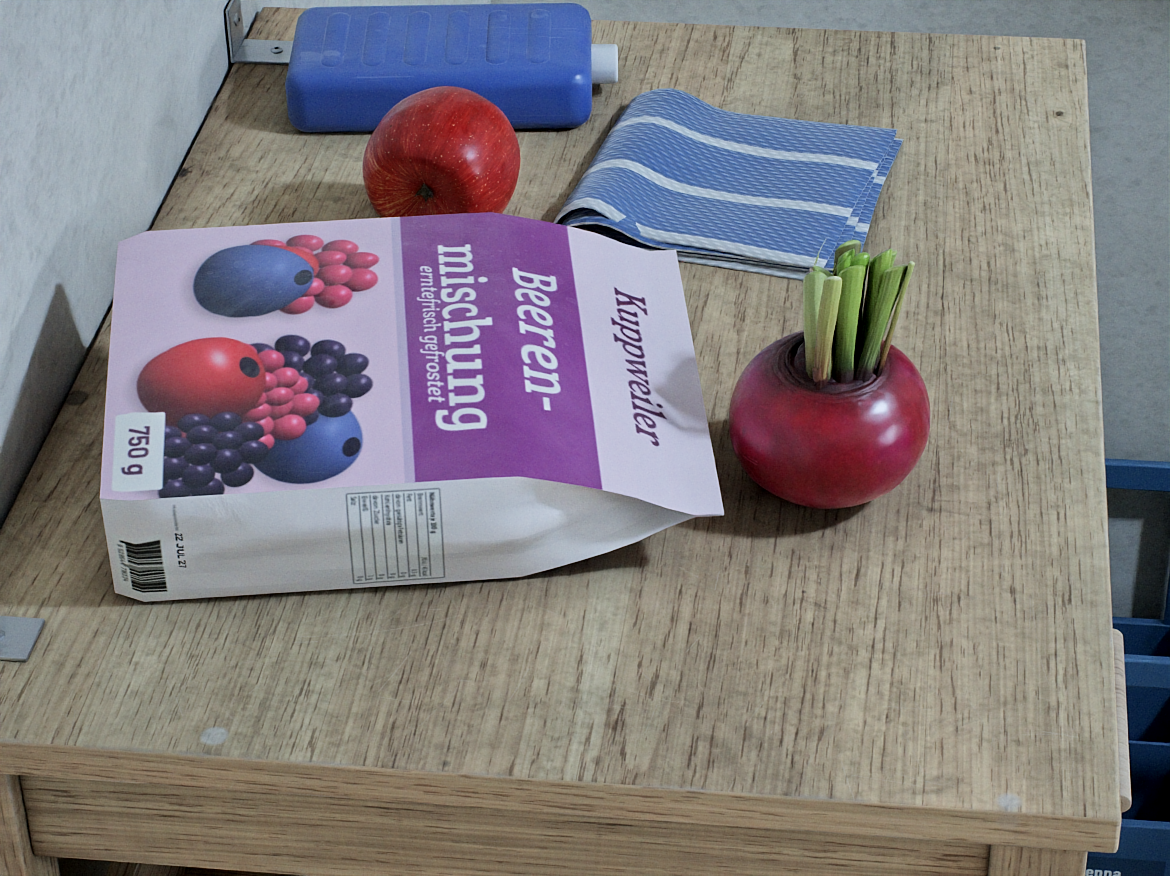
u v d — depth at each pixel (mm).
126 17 1338
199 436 1126
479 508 1116
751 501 1190
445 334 1167
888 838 1067
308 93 1449
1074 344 1287
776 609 1128
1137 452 2626
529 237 1239
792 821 1043
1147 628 2696
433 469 1113
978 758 1051
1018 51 1533
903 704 1078
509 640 1114
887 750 1056
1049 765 1047
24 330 1211
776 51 1538
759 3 2413
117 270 1216
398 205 1347
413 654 1108
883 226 1379
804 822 1042
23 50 1189
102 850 1122
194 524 1109
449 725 1072
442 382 1148
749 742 1061
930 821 1034
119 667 1104
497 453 1119
